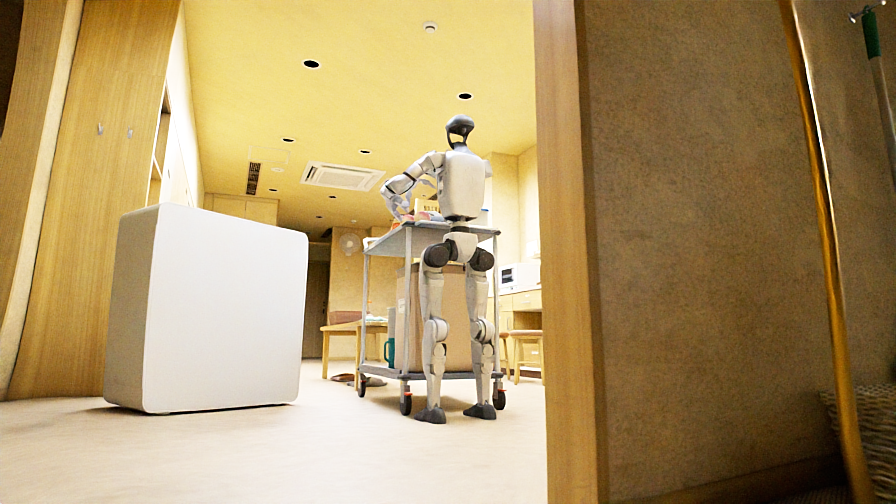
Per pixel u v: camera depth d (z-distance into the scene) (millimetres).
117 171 2700
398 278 2665
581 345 829
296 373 2616
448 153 2235
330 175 6636
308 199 7891
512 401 2753
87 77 2710
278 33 3640
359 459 1363
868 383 1115
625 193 907
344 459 1361
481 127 5239
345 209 8475
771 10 1235
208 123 5140
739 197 1031
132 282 2109
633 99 959
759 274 1014
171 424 1801
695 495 841
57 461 1179
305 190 7426
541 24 1032
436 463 1325
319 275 11170
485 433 1774
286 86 4411
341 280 9543
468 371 2415
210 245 2284
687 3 1087
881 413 864
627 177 916
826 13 1360
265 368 2461
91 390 2456
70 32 2628
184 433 1640
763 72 1157
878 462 874
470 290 2266
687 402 876
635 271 883
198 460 1268
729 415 912
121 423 1730
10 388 2333
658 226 924
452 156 2224
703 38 1085
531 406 2538
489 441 1628
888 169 1336
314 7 3357
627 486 796
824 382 1048
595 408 787
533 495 1038
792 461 964
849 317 1128
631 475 803
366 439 1653
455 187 2201
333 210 8542
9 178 2297
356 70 4154
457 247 2169
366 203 8105
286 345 2582
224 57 3933
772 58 1187
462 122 2286
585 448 797
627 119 943
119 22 2829
